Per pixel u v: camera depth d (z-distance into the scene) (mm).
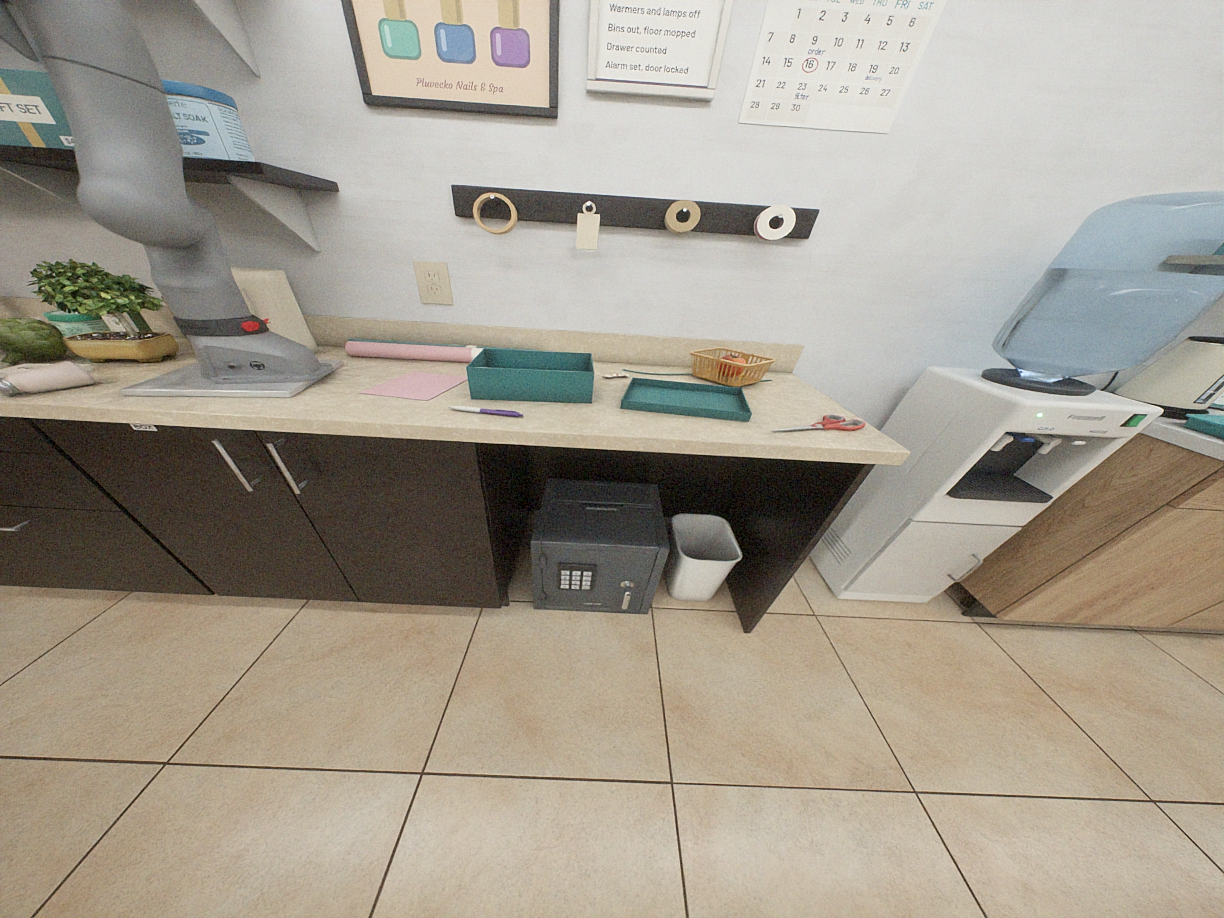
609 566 1117
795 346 1106
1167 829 860
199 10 659
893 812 859
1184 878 790
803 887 747
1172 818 879
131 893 692
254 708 972
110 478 839
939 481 1027
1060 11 699
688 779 892
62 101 530
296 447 770
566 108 798
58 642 1094
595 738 956
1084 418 864
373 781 855
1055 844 826
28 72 666
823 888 748
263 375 795
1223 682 1193
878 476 1245
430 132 828
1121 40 721
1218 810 897
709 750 947
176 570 1072
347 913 686
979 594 1317
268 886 709
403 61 755
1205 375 918
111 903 681
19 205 932
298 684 1030
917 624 1322
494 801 836
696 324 1087
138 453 789
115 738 899
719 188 881
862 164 848
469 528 925
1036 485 1063
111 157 550
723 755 939
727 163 851
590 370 887
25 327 824
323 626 1187
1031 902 747
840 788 894
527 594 1341
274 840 763
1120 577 1083
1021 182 863
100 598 1229
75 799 800
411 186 891
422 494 851
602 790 864
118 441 769
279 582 1102
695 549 1486
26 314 1091
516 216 884
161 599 1238
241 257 997
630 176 870
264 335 782
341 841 767
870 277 998
